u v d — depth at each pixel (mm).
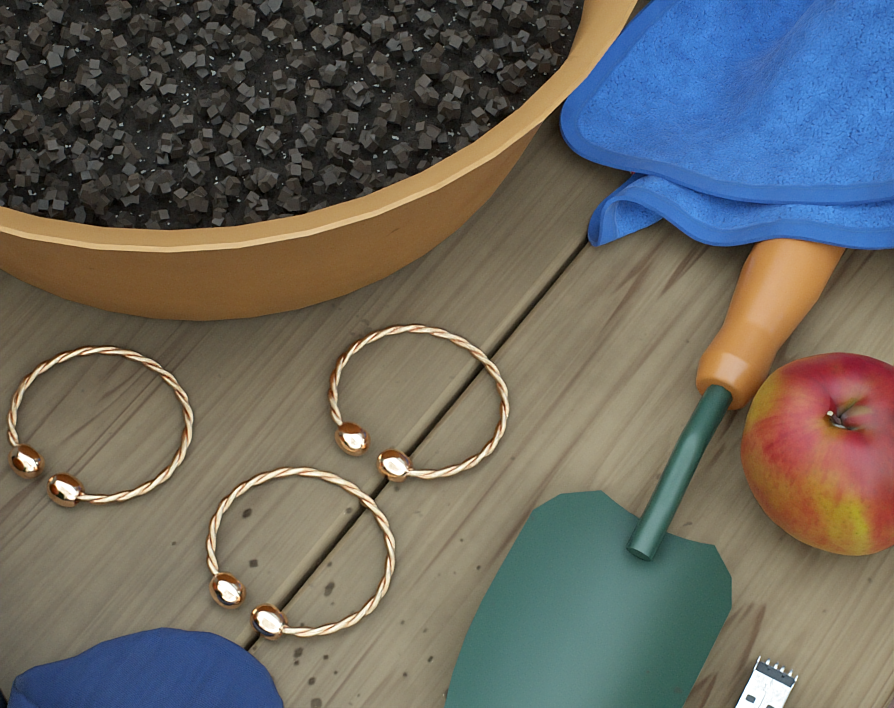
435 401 716
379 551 687
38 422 710
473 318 734
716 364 693
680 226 732
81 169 668
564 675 660
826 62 741
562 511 677
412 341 728
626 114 773
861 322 735
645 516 679
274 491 697
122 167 692
